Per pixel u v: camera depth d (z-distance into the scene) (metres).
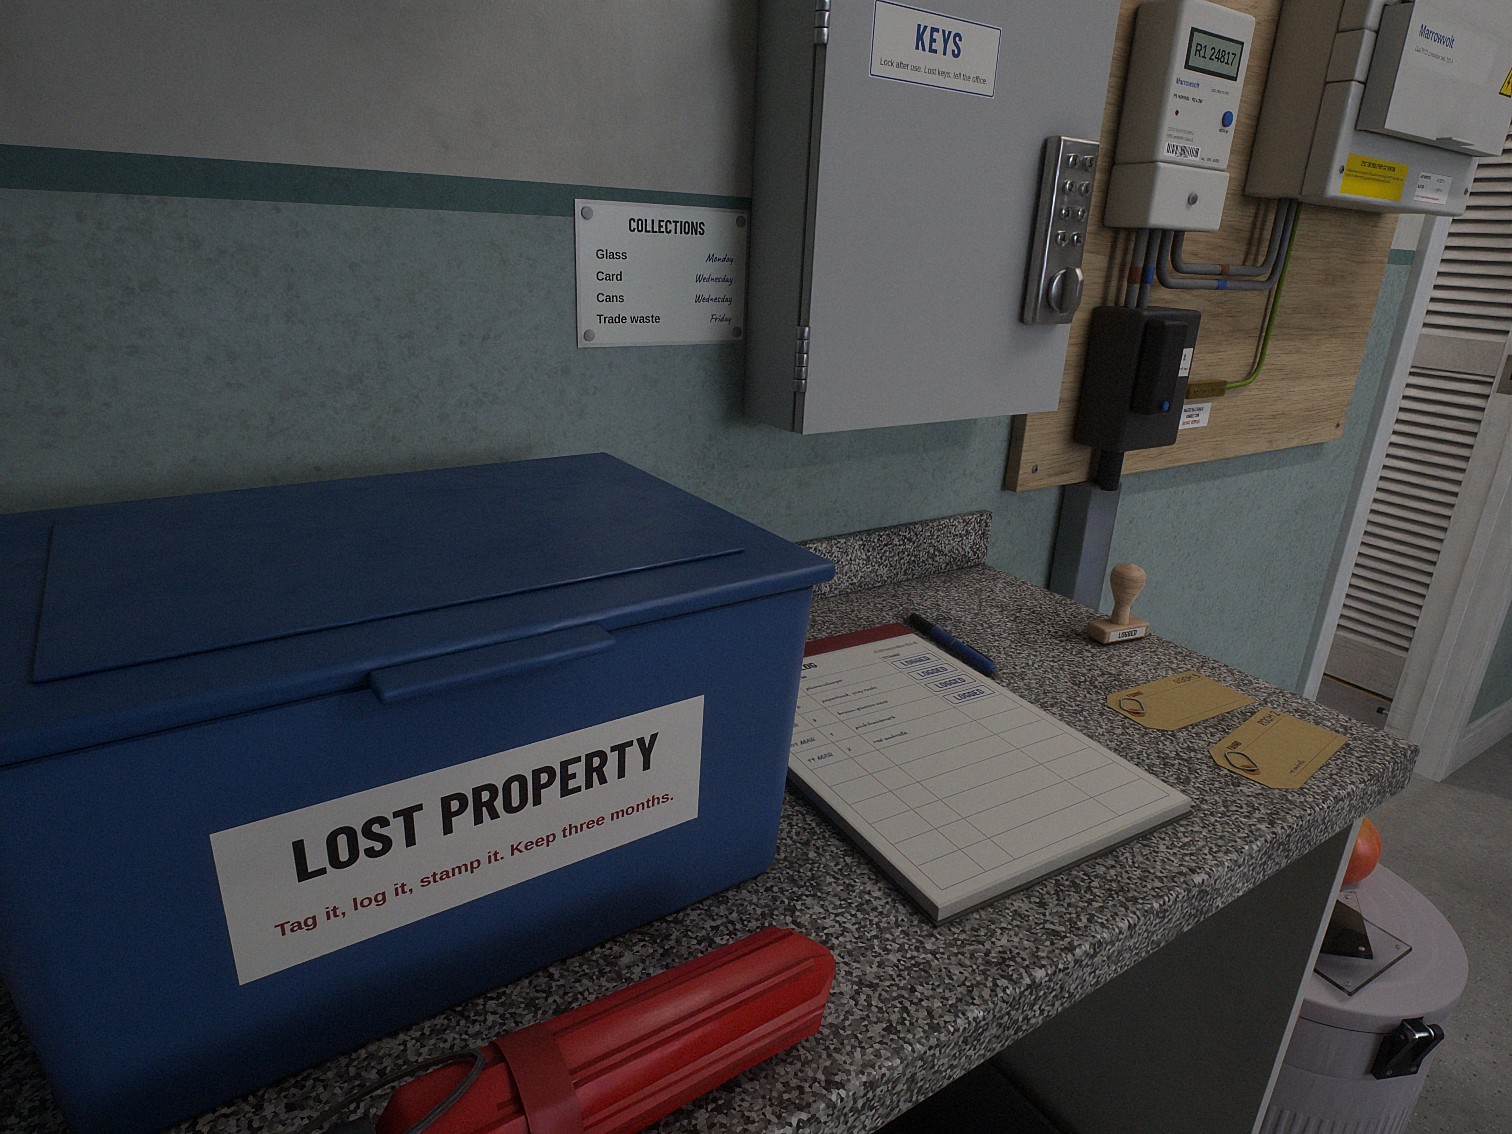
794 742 0.602
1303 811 0.571
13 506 0.515
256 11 0.507
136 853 0.294
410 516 0.462
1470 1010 1.567
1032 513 1.038
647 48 0.634
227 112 0.514
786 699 0.450
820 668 0.709
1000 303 0.781
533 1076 0.312
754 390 0.751
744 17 0.666
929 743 0.609
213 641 0.317
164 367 0.535
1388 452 2.581
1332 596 1.540
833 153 0.642
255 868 0.319
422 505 0.481
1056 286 0.780
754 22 0.672
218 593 0.357
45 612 0.333
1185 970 0.832
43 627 0.321
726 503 0.794
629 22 0.622
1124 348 0.930
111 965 0.302
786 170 0.670
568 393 0.681
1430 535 2.523
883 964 0.435
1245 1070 0.795
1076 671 0.749
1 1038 0.372
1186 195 0.897
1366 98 0.939
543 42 0.595
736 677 0.424
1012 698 0.675
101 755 0.278
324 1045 0.363
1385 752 0.645
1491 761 2.377
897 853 0.497
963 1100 1.083
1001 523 1.012
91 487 0.533
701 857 0.454
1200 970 0.819
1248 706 0.703
